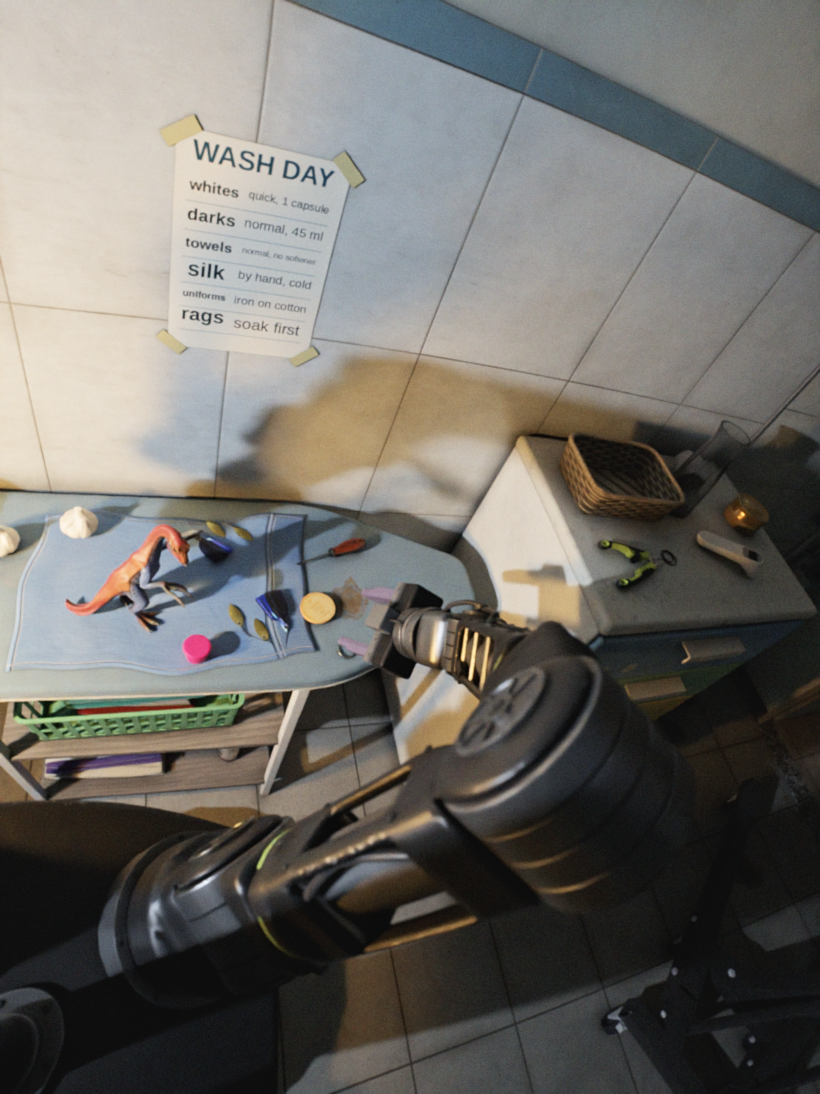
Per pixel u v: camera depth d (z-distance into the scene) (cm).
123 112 53.6
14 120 52.0
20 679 71.2
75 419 83.2
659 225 78.8
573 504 99.8
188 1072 43.5
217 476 101.1
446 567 111.5
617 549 94.6
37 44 48.3
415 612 65.4
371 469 109.2
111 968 44.5
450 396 98.6
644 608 88.8
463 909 26.8
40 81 50.2
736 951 161.1
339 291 77.6
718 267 87.0
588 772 20.1
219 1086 43.6
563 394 104.1
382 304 80.9
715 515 115.1
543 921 150.3
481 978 135.8
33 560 82.3
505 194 70.9
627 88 63.1
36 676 72.3
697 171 72.9
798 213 81.2
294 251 71.0
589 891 20.5
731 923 166.6
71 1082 41.2
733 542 104.4
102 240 63.4
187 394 85.3
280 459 101.5
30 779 106.4
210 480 101.4
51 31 47.9
